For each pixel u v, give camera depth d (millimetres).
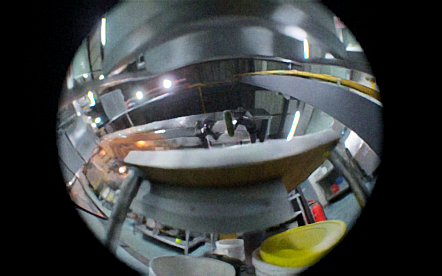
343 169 74
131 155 170
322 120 1670
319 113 1759
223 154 154
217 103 2969
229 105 3011
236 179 168
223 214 128
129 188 115
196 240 703
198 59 208
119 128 3416
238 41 176
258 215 116
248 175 160
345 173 65
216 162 141
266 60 1999
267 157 133
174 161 150
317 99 262
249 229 96
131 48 59
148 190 170
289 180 216
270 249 75
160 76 2217
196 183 182
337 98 150
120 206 73
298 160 145
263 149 149
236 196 160
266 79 743
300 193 816
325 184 1193
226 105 2983
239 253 257
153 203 140
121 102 1124
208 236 1039
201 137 650
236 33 161
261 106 2983
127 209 84
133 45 57
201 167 135
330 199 791
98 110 740
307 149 123
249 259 153
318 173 1372
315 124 1990
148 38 59
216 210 136
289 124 3417
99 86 59
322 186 1206
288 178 202
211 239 523
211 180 169
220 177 161
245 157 141
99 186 718
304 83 320
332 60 70
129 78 132
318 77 241
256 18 51
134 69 1934
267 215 111
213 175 155
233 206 140
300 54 167
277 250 62
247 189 169
